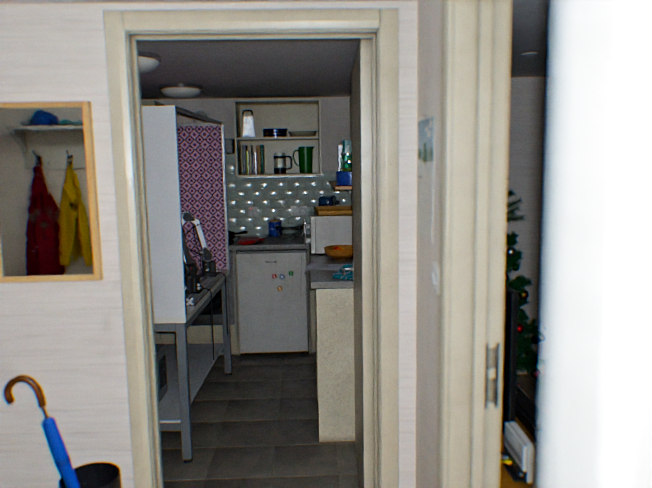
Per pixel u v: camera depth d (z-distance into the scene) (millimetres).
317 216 4047
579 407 450
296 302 4715
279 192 5207
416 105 2078
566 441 476
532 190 4154
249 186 5191
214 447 3289
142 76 3707
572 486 466
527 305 4266
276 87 4377
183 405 3074
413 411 2231
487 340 1663
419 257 2091
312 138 4850
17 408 2176
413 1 2031
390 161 2085
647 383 379
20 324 2134
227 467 3067
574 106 450
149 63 2927
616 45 384
